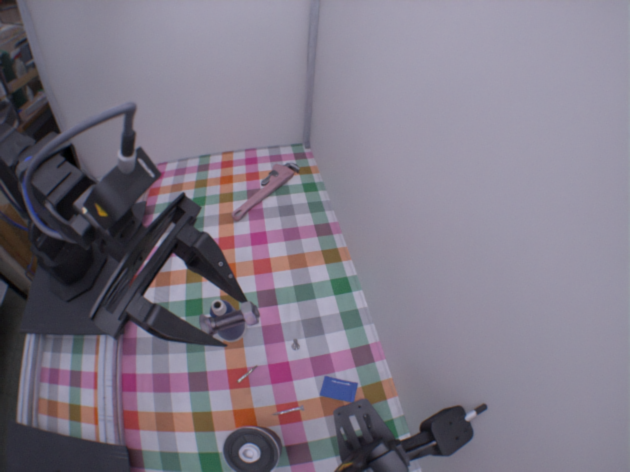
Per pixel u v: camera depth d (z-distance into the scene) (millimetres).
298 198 750
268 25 583
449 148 249
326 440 380
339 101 550
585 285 116
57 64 415
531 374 158
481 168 210
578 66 90
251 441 284
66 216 176
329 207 736
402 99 314
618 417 68
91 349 414
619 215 88
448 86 225
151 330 203
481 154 206
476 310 236
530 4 101
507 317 193
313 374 461
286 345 494
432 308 319
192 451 335
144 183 138
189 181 770
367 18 341
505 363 192
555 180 135
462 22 174
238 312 244
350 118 506
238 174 801
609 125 83
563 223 133
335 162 651
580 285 120
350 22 404
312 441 378
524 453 142
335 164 653
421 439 204
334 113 597
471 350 243
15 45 1411
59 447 224
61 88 476
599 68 76
